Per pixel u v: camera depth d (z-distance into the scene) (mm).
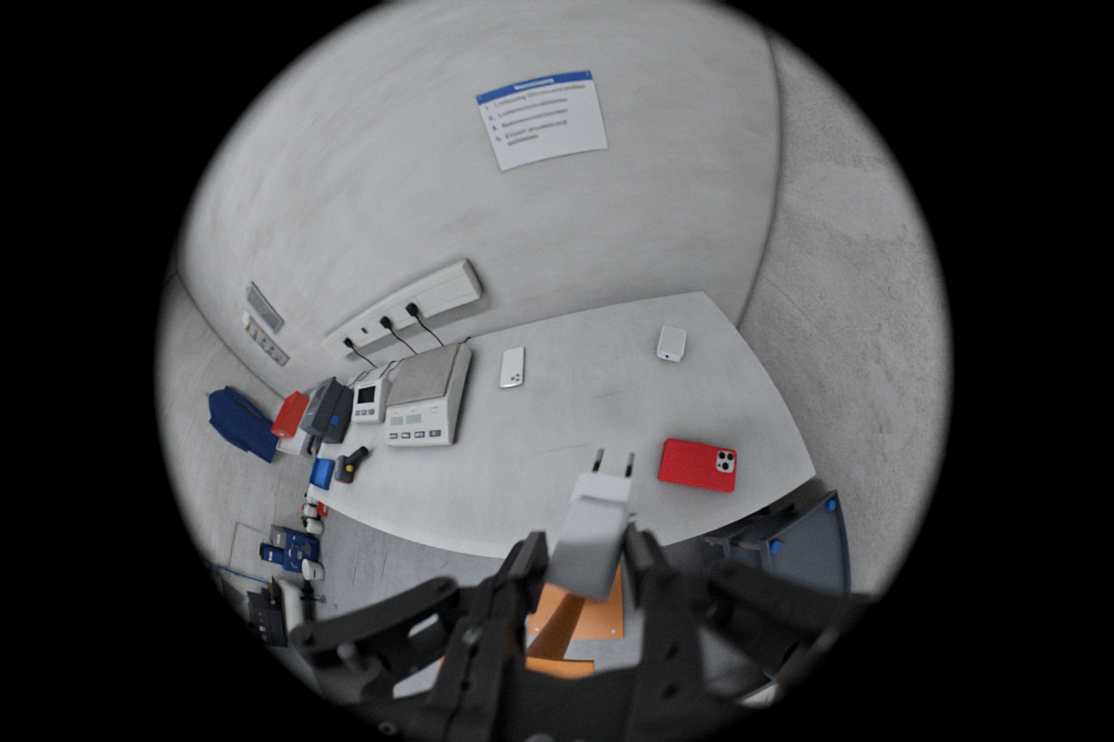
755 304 725
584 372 556
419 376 583
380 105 181
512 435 491
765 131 208
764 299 657
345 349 774
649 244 612
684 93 213
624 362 544
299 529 886
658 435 407
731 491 279
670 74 174
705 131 292
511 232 573
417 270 623
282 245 349
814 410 438
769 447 304
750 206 442
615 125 331
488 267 656
